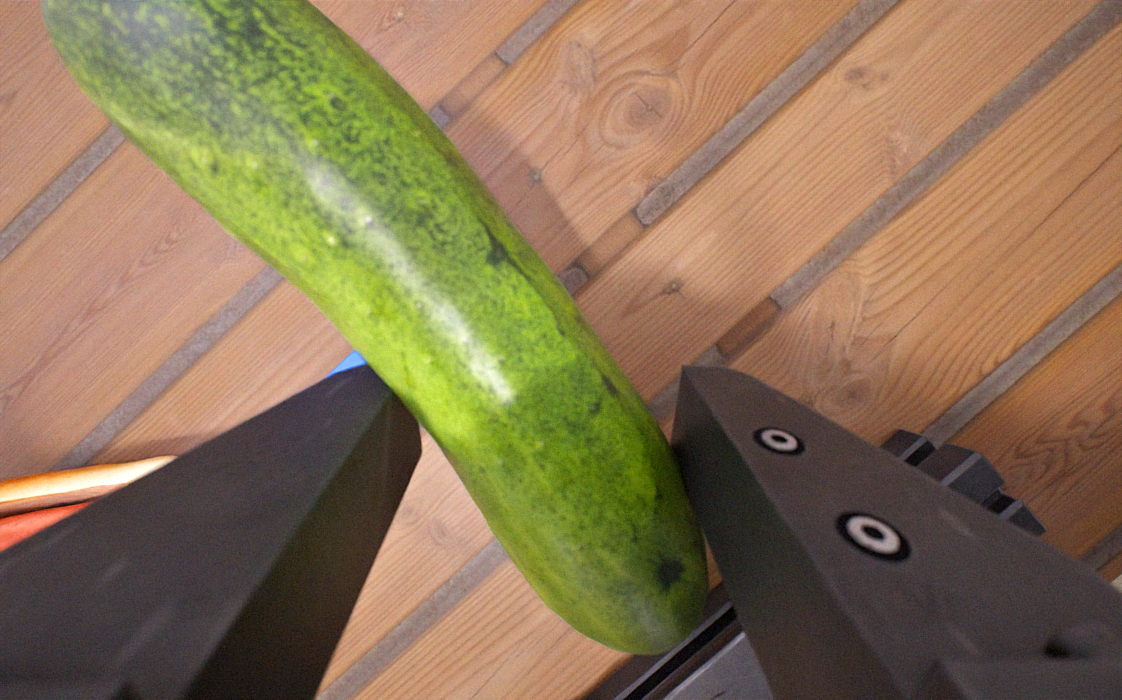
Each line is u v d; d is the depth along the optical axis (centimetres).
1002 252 19.5
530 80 19.3
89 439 20.3
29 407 20.3
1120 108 19.1
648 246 19.6
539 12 19.2
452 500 20.3
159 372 20.1
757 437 7.6
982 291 19.5
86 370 20.2
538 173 19.5
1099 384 19.7
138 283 19.9
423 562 20.4
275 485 6.2
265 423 7.6
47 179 19.7
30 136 19.7
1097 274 19.5
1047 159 19.2
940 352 19.7
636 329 19.8
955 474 16.0
